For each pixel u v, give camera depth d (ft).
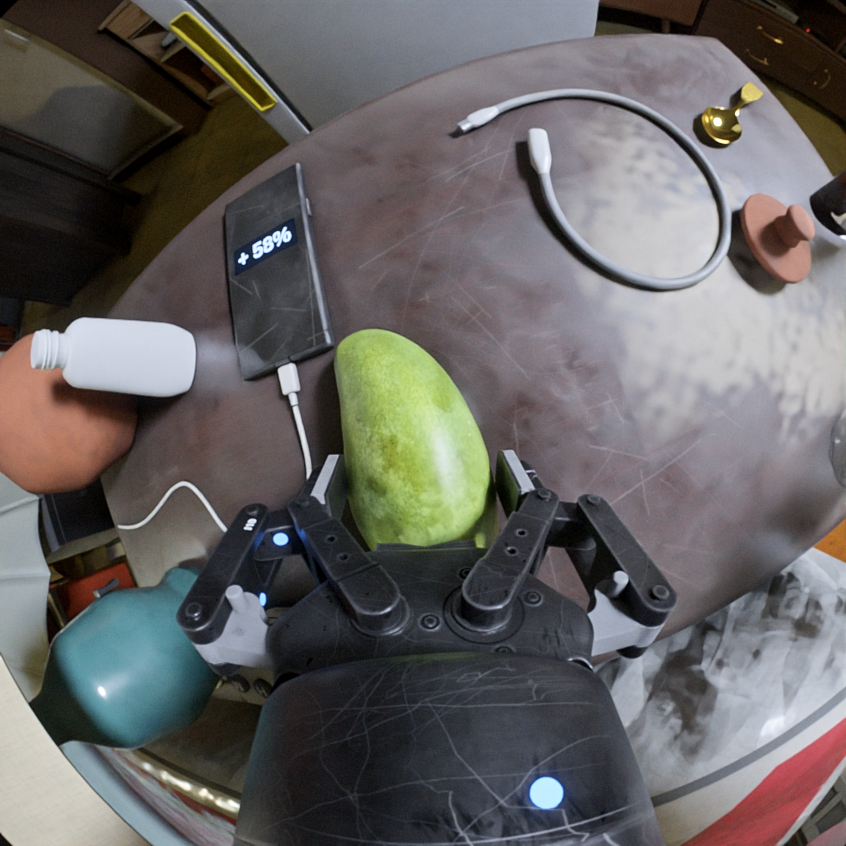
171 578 0.777
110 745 0.316
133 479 0.893
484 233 0.619
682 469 0.563
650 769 0.330
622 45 0.480
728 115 0.423
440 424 0.496
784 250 0.401
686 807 0.231
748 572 0.528
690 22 1.211
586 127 0.547
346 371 0.560
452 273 0.638
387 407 0.506
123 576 3.716
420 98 0.621
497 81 0.577
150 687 0.452
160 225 3.313
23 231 1.804
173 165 3.271
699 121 0.470
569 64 0.529
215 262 0.764
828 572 0.405
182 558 0.856
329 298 0.695
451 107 0.608
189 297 0.790
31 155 1.367
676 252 0.534
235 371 0.760
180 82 2.425
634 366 0.576
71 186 2.237
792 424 0.491
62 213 2.245
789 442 0.495
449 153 0.620
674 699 0.453
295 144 0.698
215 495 0.799
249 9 0.478
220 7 0.420
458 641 0.233
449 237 0.634
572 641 0.223
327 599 0.269
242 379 0.756
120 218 3.243
